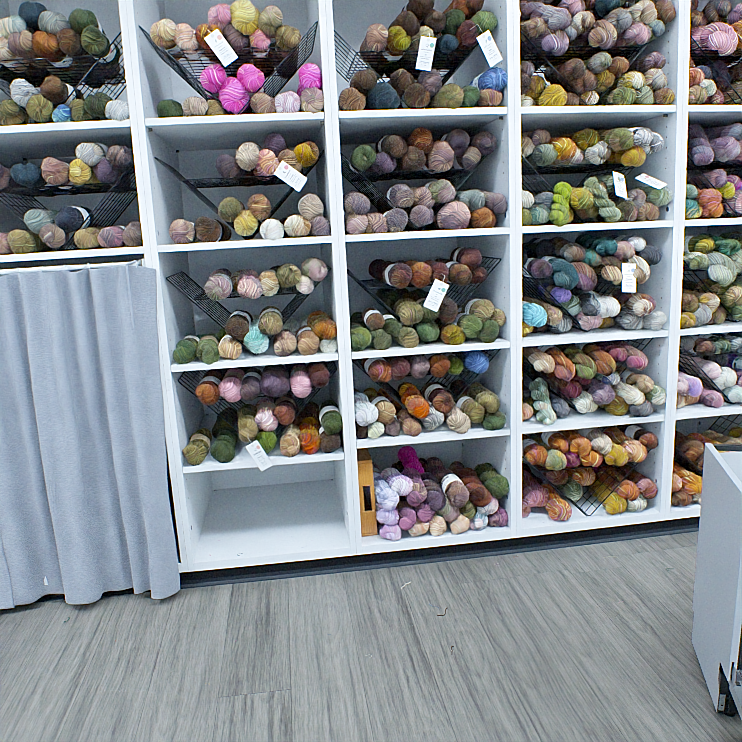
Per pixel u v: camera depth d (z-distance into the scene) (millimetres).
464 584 2106
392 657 1762
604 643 1768
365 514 2242
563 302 2212
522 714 1526
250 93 1924
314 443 2122
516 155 1995
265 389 2087
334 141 1921
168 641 1875
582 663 1692
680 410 2288
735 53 2171
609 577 2097
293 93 1910
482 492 2200
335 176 1942
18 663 1793
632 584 2048
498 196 2016
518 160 1999
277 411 2101
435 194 2065
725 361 2350
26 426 1938
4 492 1951
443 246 2657
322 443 2114
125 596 2125
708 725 1449
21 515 1993
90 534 2014
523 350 2294
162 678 1714
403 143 2014
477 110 1959
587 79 1987
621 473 2463
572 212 2122
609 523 2295
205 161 2478
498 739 1454
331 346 2073
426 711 1554
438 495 2186
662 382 2241
